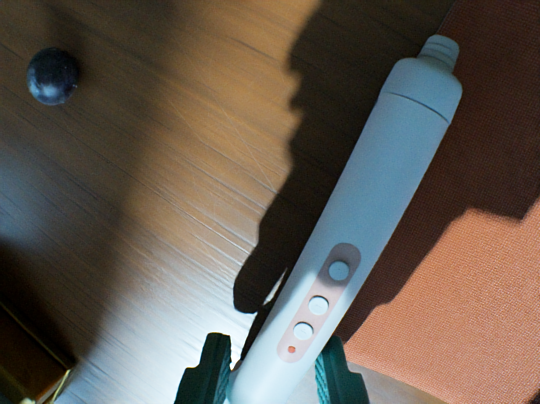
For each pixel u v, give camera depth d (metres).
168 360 0.179
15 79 0.165
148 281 0.169
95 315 0.185
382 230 0.107
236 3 0.129
